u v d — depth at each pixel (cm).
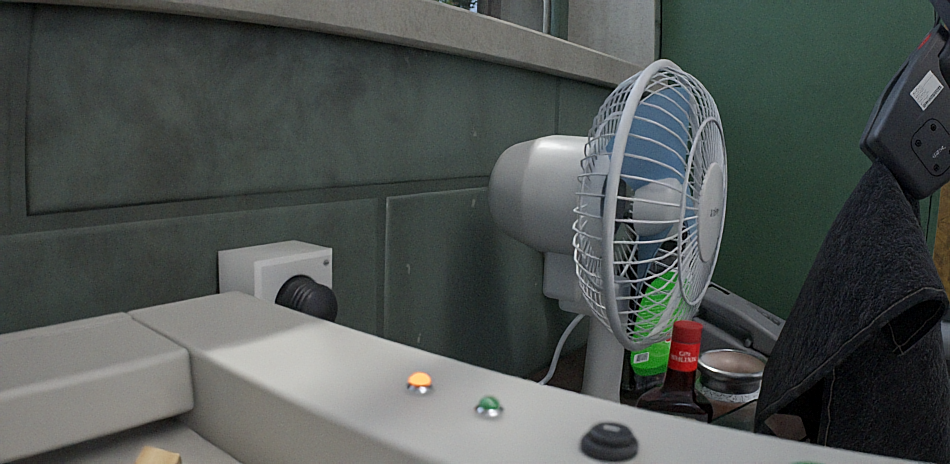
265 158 42.2
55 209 30.1
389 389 23.2
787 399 39.0
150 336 26.4
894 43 80.7
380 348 27.6
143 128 34.3
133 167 34.0
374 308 53.3
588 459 18.3
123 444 24.0
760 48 94.2
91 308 32.5
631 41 103.7
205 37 36.9
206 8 34.6
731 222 100.1
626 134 42.1
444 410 21.7
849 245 38.4
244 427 23.9
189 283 38.3
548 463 18.1
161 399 24.4
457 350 64.1
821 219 91.0
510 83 66.6
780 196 94.8
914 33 78.4
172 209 36.9
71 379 20.9
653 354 69.9
